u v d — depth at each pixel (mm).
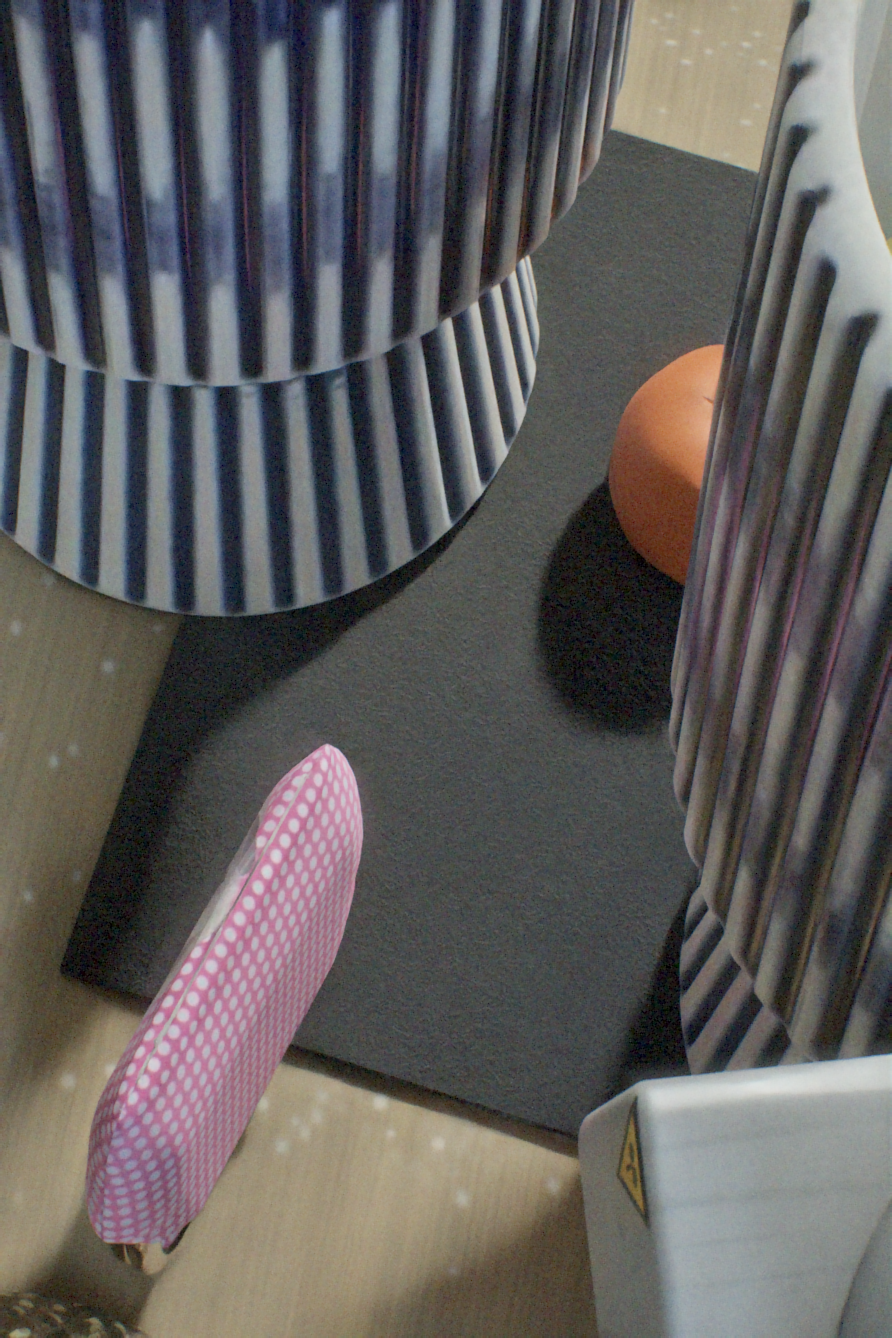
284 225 648
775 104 525
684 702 642
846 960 597
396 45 616
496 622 791
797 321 512
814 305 507
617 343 828
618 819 770
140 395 741
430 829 766
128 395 740
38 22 605
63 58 614
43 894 757
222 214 643
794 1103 398
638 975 753
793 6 522
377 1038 742
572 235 841
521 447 813
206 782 768
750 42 875
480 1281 722
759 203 542
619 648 789
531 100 659
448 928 755
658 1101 396
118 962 747
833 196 500
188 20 600
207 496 756
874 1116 399
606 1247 416
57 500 773
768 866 605
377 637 787
